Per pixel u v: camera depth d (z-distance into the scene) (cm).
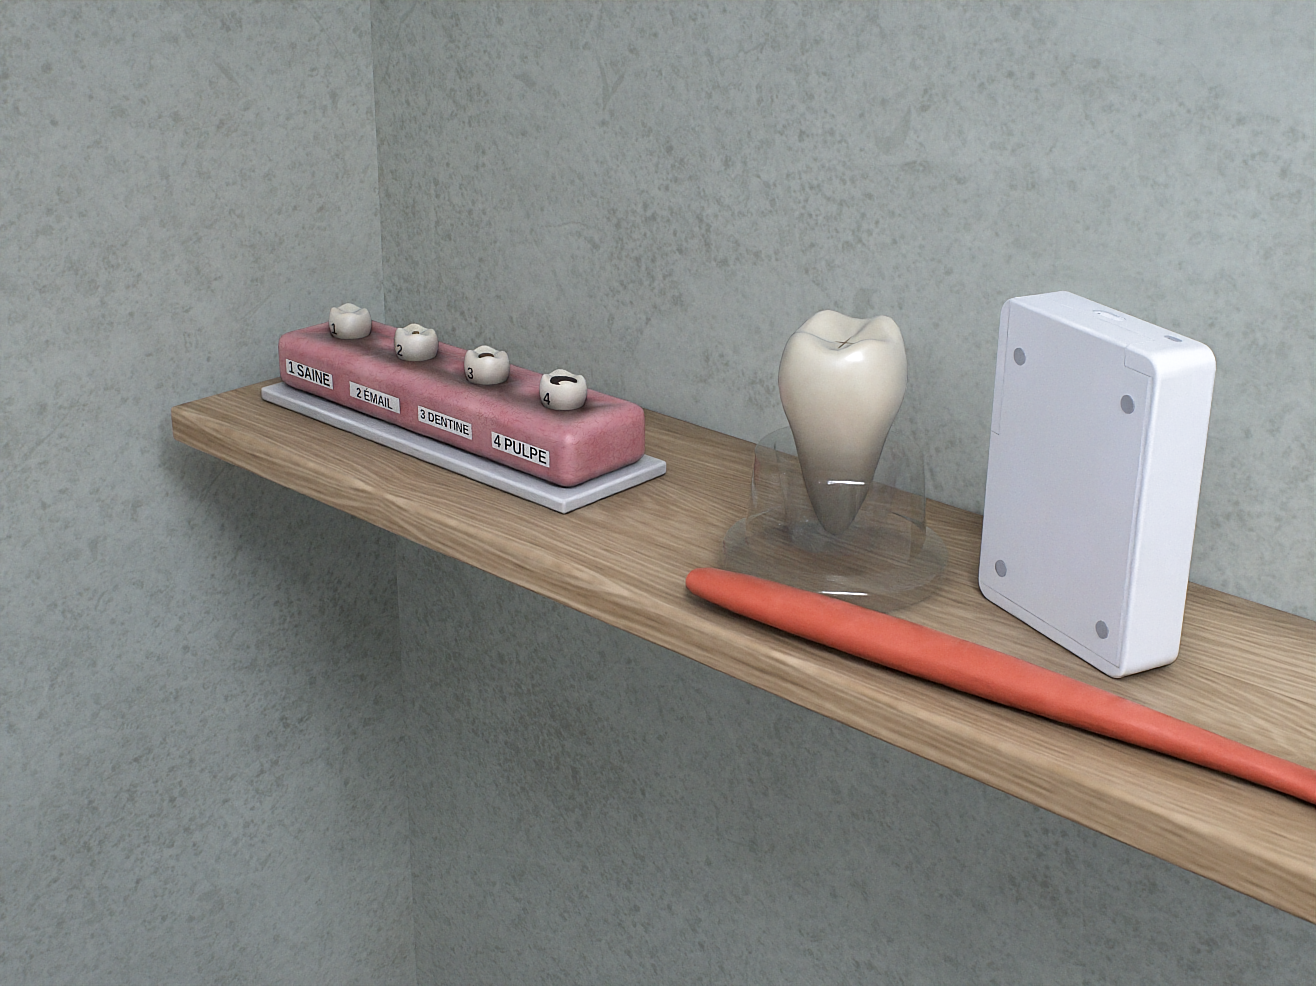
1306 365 80.5
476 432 97.8
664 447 102.9
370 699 133.1
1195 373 72.8
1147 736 71.3
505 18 108.8
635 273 107.1
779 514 94.0
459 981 140.9
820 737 107.2
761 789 111.8
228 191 112.5
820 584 86.1
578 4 104.4
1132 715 71.8
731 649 81.3
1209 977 92.9
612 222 107.3
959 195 90.4
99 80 104.0
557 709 123.4
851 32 92.1
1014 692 74.1
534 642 123.1
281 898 131.6
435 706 133.0
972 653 75.6
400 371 101.9
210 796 124.1
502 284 115.4
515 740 127.5
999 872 100.6
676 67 100.7
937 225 91.8
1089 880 96.5
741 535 91.4
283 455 101.6
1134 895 94.7
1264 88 78.4
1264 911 89.6
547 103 108.3
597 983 128.7
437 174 116.8
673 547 90.0
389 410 102.6
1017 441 80.6
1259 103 78.7
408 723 136.0
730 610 82.1
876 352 81.2
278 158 114.6
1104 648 77.6
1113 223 85.0
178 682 119.5
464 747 132.0
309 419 106.6
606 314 109.7
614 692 118.8
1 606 108.1
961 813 101.3
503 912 134.3
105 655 114.6
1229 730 73.6
